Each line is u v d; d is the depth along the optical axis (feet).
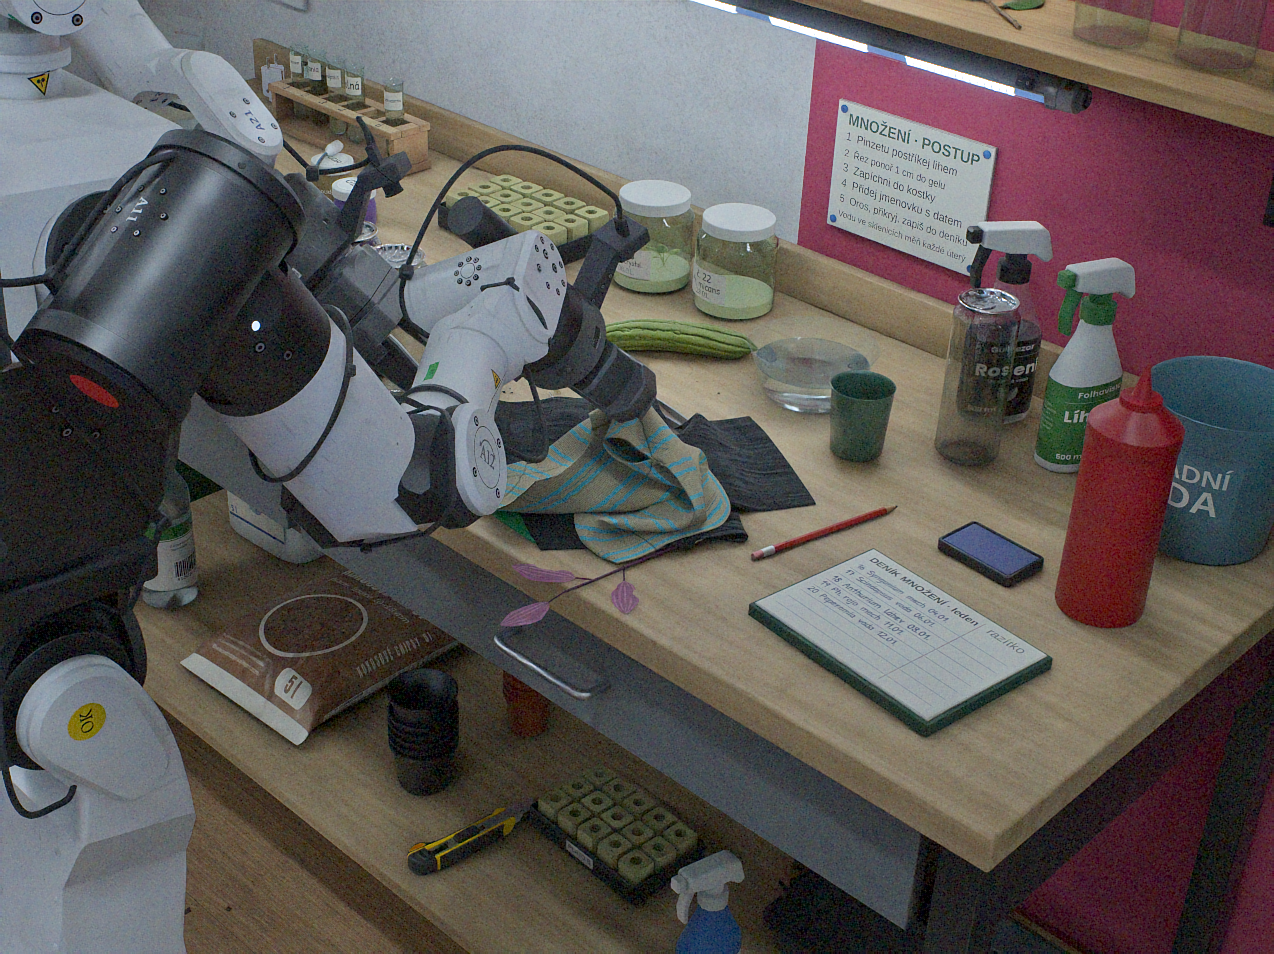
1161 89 5.012
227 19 9.152
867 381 5.882
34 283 3.202
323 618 8.310
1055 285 6.167
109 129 3.492
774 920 6.943
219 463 6.523
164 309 3.082
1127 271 5.570
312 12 8.623
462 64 7.974
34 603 3.946
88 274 3.096
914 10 5.548
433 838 7.424
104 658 4.120
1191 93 4.953
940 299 6.539
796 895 7.022
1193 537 5.330
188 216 3.132
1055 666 4.892
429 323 4.675
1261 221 5.551
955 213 6.333
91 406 3.250
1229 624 5.107
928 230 6.443
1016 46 5.292
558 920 7.043
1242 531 5.303
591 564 5.238
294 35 8.791
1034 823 4.427
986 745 4.577
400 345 4.899
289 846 8.395
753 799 5.002
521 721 7.967
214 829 8.475
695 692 4.877
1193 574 5.330
